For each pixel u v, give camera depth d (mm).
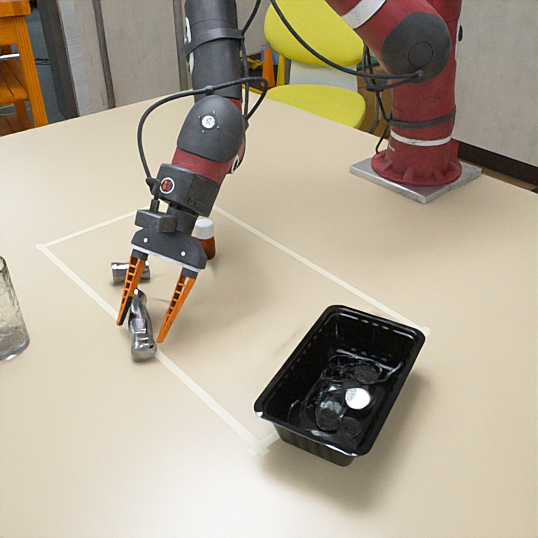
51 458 724
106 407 792
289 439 721
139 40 3150
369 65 1211
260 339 906
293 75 2667
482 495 677
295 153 1505
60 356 877
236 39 1030
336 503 669
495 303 977
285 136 1602
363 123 3420
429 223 1201
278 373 755
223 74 1009
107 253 1114
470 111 3208
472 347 887
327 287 1018
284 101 2538
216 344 897
